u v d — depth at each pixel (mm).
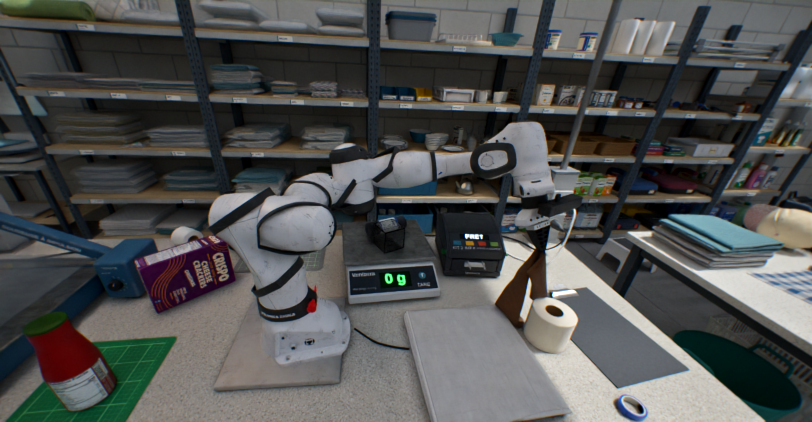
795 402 1134
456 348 736
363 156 837
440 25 2563
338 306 859
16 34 2303
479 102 2373
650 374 717
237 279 969
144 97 2052
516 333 793
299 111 2766
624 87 2970
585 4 2602
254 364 682
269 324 671
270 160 2949
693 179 3246
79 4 1840
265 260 617
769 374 1262
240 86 2095
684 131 3197
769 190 3015
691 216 1303
